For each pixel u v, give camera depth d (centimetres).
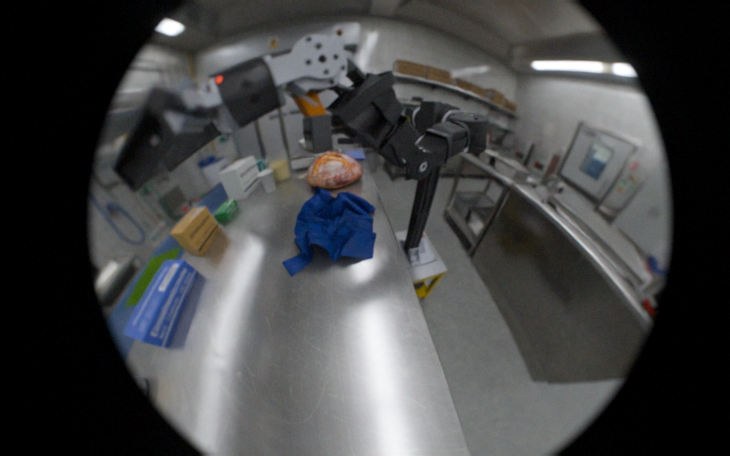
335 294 26.8
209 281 22.3
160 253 25.2
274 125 199.6
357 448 6.5
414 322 23.0
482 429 27.8
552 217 53.1
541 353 43.8
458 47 154.8
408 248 80.6
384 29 131.1
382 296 27.1
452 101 234.6
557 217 51.6
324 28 100.9
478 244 128.7
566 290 40.8
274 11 67.6
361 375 15.7
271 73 6.7
